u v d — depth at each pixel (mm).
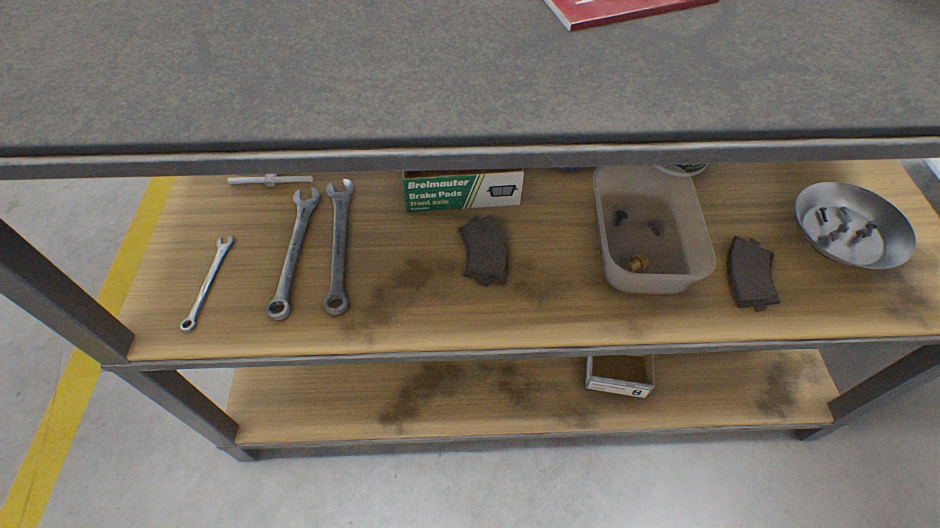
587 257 695
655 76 387
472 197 727
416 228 725
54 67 393
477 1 450
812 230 705
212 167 359
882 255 679
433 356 626
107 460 993
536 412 925
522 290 664
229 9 442
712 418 919
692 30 424
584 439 1015
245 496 955
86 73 389
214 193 763
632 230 723
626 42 413
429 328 632
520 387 953
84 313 544
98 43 412
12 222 1340
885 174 787
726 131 355
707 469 982
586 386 944
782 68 393
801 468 983
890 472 979
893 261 653
